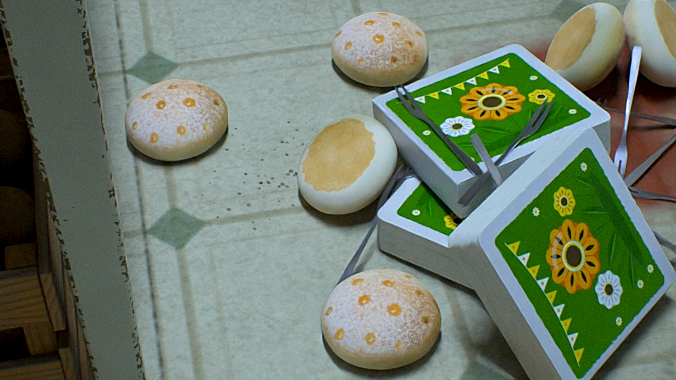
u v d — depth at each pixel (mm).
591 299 1078
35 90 773
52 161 817
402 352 1085
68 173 827
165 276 1181
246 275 1181
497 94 1217
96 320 935
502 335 1133
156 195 1251
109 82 1363
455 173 1131
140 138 1264
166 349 1125
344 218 1229
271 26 1425
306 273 1182
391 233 1171
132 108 1284
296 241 1209
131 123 1275
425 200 1182
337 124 1234
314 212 1234
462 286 1171
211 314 1151
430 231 1153
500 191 1074
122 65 1382
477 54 1391
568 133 1105
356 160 1202
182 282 1176
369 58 1330
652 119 1297
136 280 1178
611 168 1105
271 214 1233
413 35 1350
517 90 1217
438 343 1127
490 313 1066
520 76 1235
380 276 1123
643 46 1295
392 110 1220
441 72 1259
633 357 1116
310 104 1338
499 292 1039
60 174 826
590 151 1093
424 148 1166
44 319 931
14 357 1016
